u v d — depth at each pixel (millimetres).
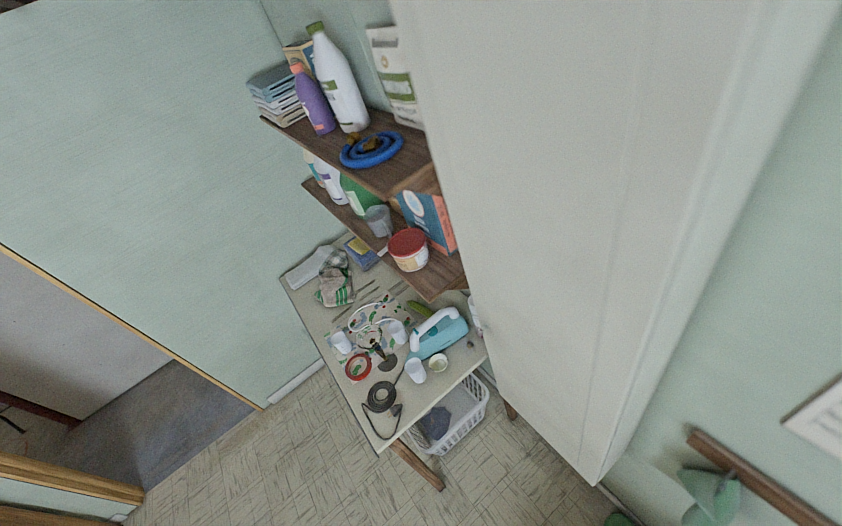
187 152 1397
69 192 1252
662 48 233
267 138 1541
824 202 332
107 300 1482
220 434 2282
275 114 1181
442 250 989
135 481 2228
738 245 421
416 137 795
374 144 773
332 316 1533
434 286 920
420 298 1448
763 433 568
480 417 1850
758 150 312
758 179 364
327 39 811
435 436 1848
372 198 1214
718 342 532
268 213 1702
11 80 1057
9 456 1634
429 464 1767
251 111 1457
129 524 2034
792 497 589
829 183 321
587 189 356
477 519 1548
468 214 610
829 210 333
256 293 1870
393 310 1446
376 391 1200
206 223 1563
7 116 1086
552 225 438
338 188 1326
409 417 1104
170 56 1235
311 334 1495
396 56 689
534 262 527
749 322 470
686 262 356
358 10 792
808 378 450
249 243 1719
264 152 1561
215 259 1661
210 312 1772
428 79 470
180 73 1272
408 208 997
